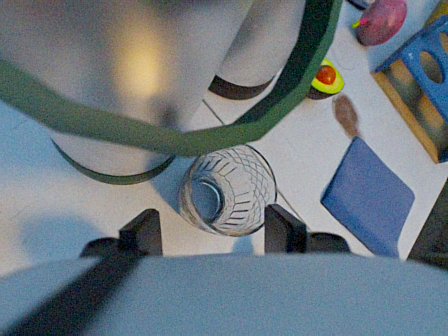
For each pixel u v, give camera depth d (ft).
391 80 1.400
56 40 0.203
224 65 0.844
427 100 1.478
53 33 0.196
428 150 1.389
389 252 1.069
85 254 0.229
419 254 4.691
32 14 0.180
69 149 0.542
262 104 0.289
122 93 0.288
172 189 0.863
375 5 1.249
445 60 1.348
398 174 1.281
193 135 0.206
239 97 0.996
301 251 0.247
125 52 0.223
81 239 0.738
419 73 1.233
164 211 0.838
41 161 0.746
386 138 1.310
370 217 1.121
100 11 0.178
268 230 0.359
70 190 0.756
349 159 1.162
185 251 0.834
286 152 1.064
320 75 1.040
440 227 5.060
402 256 1.167
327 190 1.086
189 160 0.907
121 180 0.736
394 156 1.301
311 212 1.042
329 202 1.049
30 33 0.198
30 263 0.684
